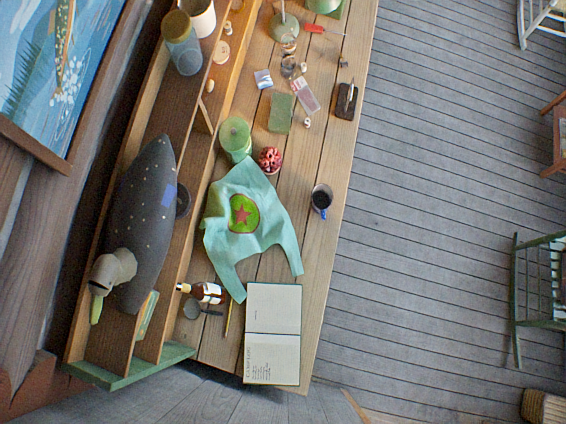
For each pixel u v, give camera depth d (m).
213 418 0.945
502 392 2.040
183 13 0.746
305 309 1.390
